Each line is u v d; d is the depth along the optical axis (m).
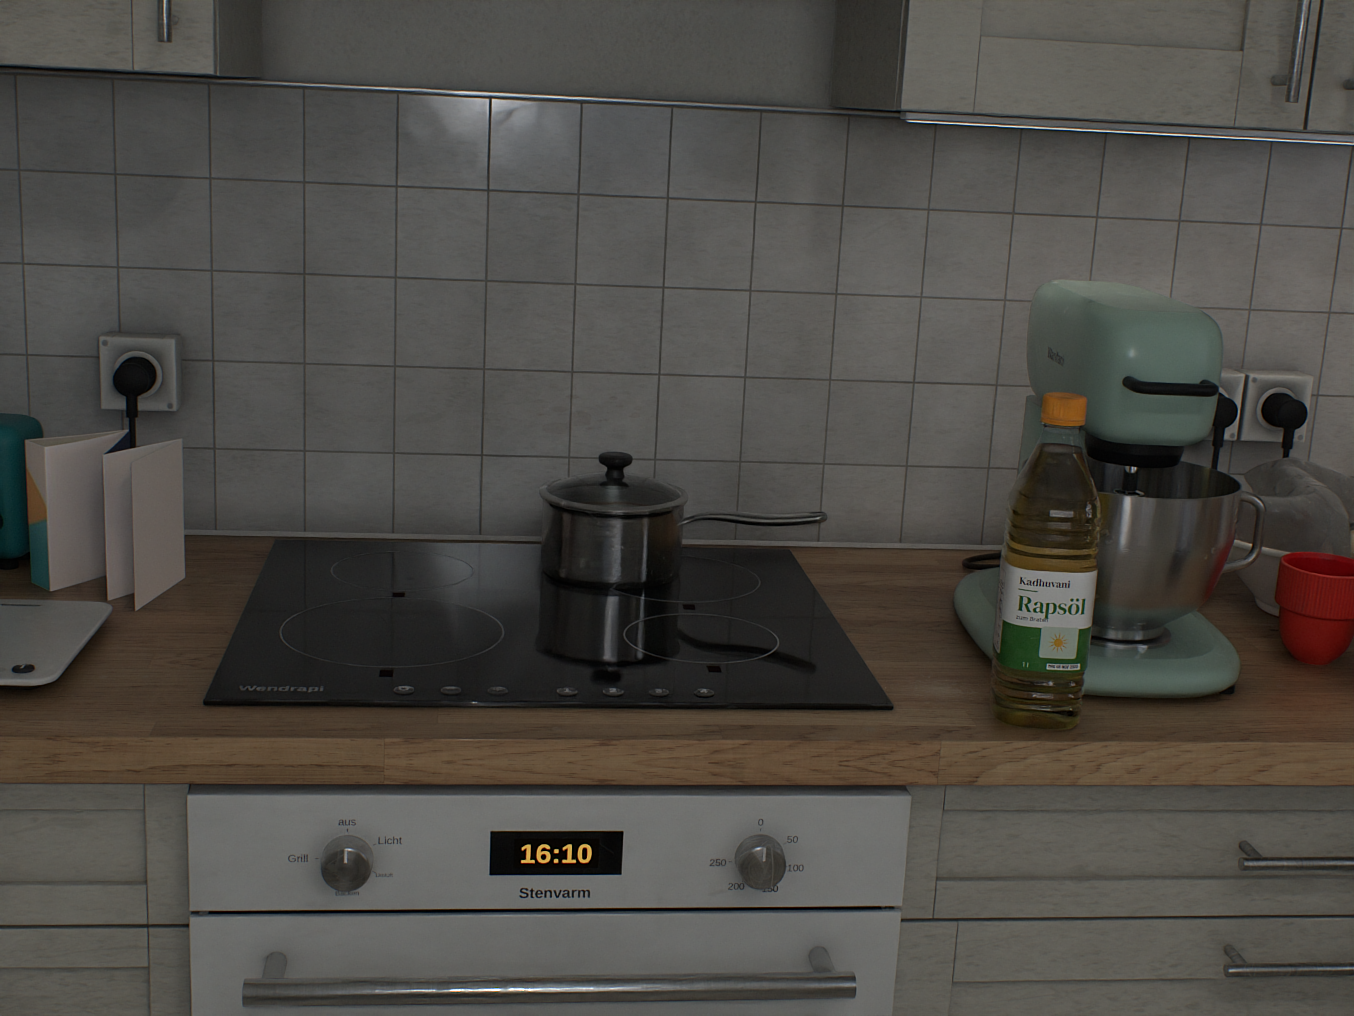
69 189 1.799
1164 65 1.573
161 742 1.323
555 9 1.818
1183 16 1.572
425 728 1.369
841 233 1.903
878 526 1.994
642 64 1.842
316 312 1.859
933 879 1.474
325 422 1.890
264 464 1.894
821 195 1.890
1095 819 1.486
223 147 1.806
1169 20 1.571
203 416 1.873
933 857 1.469
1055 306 1.626
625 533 1.742
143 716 1.363
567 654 1.548
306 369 1.873
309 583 1.724
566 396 1.914
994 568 1.800
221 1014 1.384
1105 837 1.492
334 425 1.892
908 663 1.590
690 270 1.894
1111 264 1.947
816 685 1.499
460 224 1.854
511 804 1.367
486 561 1.836
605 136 1.848
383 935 1.383
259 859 1.354
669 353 1.915
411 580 1.752
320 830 1.354
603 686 1.469
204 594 1.689
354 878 1.344
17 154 1.784
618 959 1.412
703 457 1.949
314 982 1.328
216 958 1.371
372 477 1.911
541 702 1.425
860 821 1.406
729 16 1.840
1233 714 1.497
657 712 1.431
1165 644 1.566
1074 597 1.403
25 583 1.695
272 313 1.854
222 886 1.356
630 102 1.841
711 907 1.434
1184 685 1.508
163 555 1.682
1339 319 1.995
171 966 1.414
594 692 1.453
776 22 1.847
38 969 1.409
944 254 1.922
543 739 1.359
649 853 1.391
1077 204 1.926
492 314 1.882
